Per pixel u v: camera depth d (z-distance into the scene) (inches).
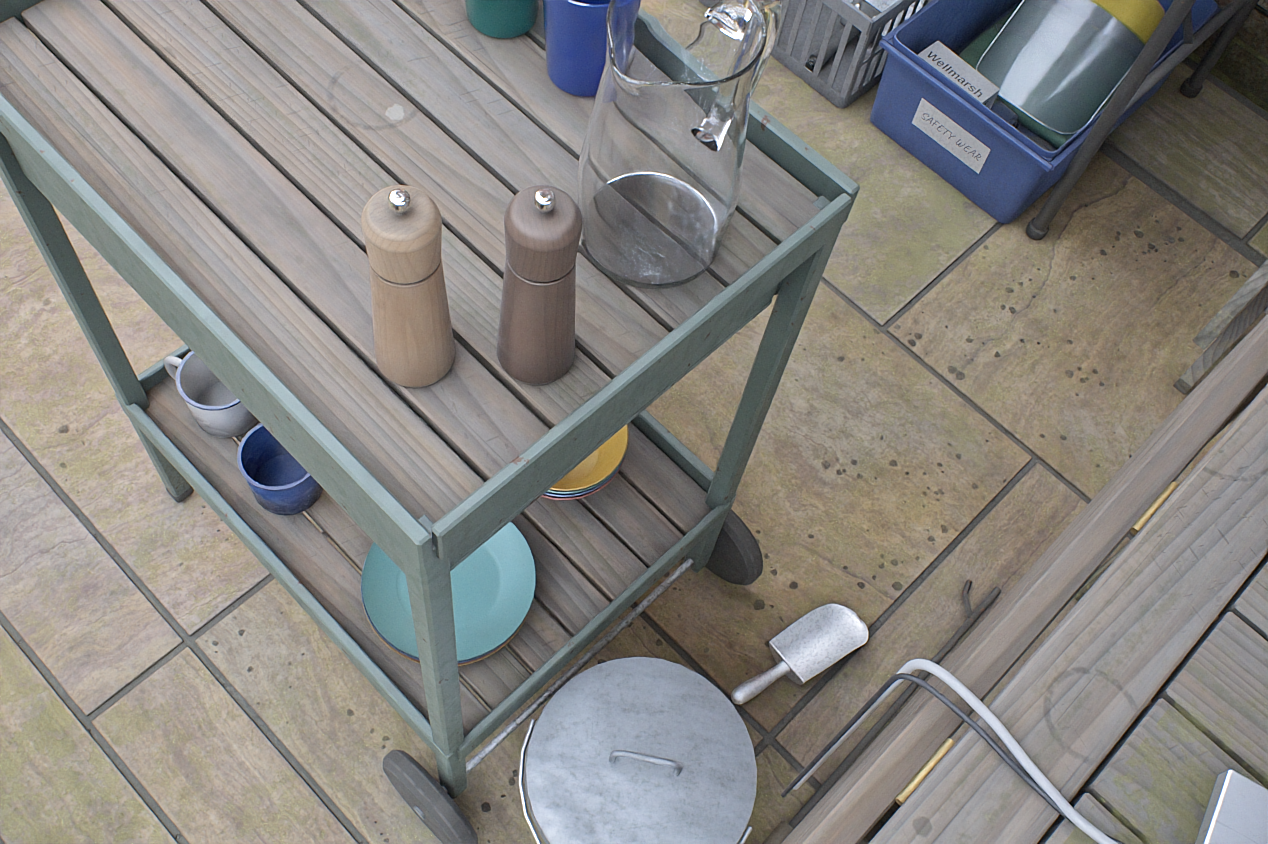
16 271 71.22
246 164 37.34
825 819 33.48
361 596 54.26
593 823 50.92
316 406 33.73
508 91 39.79
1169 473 39.71
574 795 51.38
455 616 53.51
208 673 61.41
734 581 64.75
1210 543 37.15
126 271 39.97
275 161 37.75
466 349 35.68
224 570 64.01
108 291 71.20
